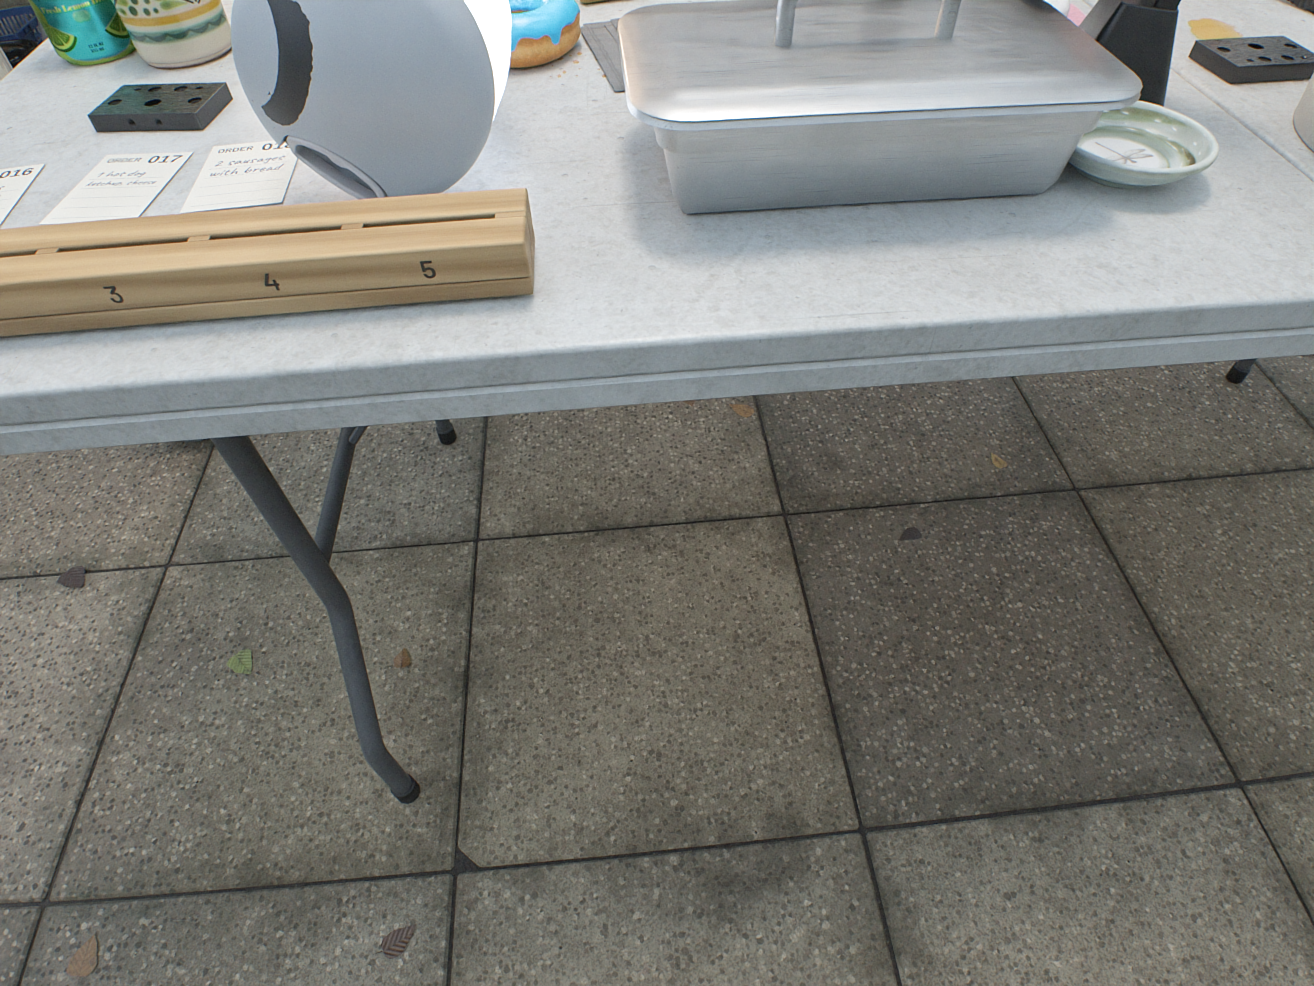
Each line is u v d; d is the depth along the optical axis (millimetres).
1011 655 1059
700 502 1246
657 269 391
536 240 410
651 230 414
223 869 895
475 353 352
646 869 892
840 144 382
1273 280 378
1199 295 371
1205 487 1247
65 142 502
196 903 871
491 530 1217
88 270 344
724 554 1180
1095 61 391
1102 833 905
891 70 379
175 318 363
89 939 844
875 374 384
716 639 1086
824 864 892
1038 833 907
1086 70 378
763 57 392
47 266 347
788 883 879
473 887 882
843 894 870
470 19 368
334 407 368
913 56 390
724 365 369
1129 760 960
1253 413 1356
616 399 381
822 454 1309
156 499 1269
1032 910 853
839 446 1320
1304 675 1028
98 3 563
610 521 1224
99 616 1123
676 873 889
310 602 1135
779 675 1048
